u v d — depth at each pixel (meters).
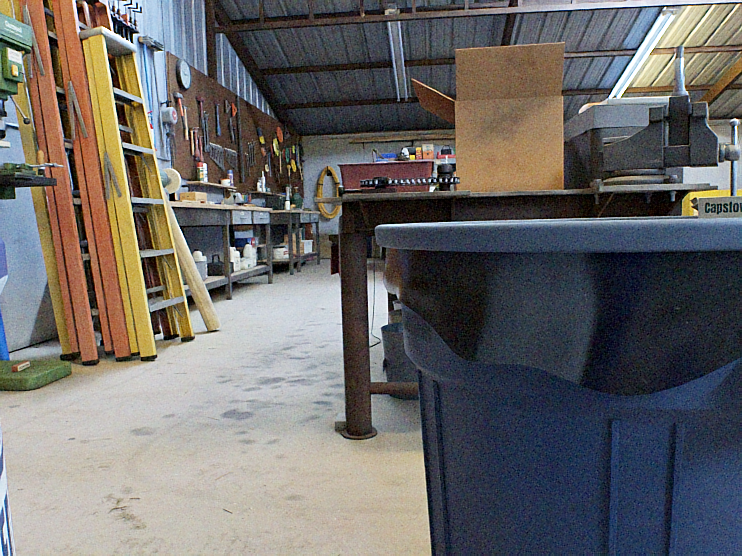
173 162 5.608
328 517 1.454
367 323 1.975
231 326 4.272
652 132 1.619
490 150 1.905
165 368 3.050
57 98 3.259
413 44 8.451
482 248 0.530
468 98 1.896
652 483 0.524
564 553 0.566
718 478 0.515
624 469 0.529
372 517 1.448
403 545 1.317
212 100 6.883
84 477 1.722
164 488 1.639
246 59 8.322
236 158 7.663
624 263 0.477
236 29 7.005
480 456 0.616
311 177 11.740
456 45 8.480
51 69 3.115
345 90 9.870
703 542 0.526
